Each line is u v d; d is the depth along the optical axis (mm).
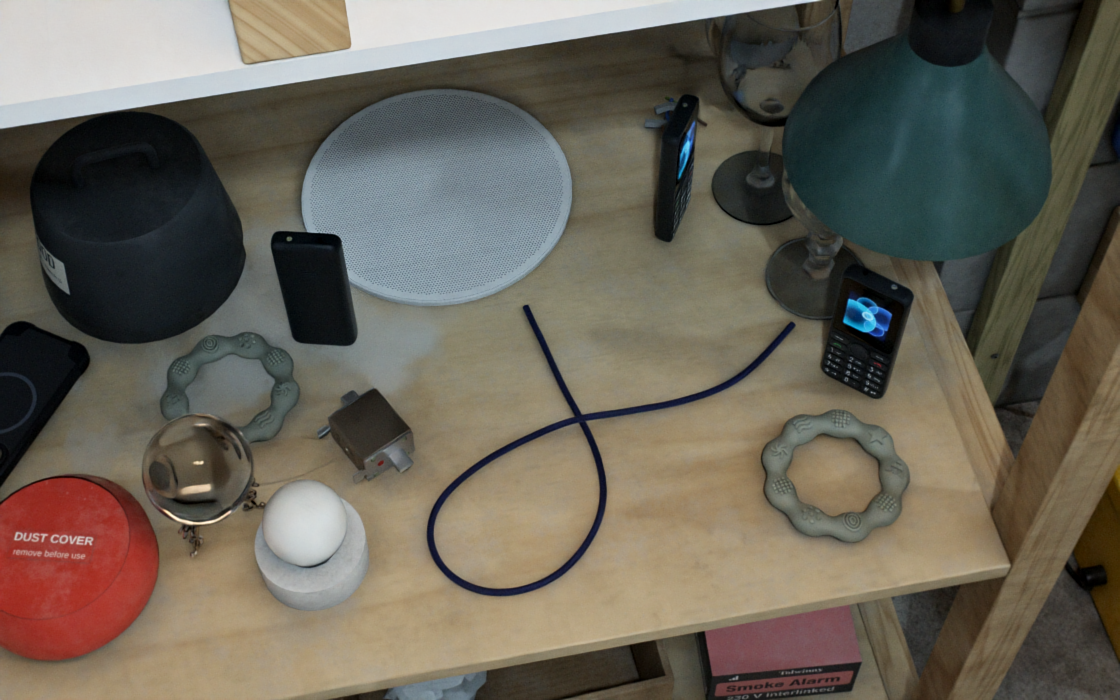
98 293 1276
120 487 1202
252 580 1191
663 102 1446
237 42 657
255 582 1190
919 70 901
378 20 660
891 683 1582
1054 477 1072
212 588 1189
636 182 1394
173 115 1461
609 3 661
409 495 1226
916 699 1465
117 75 649
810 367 1278
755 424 1250
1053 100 1493
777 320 1305
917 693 1459
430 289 1331
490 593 1172
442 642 1157
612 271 1340
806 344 1290
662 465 1232
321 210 1384
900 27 1630
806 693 1554
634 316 1313
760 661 1508
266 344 1295
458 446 1249
